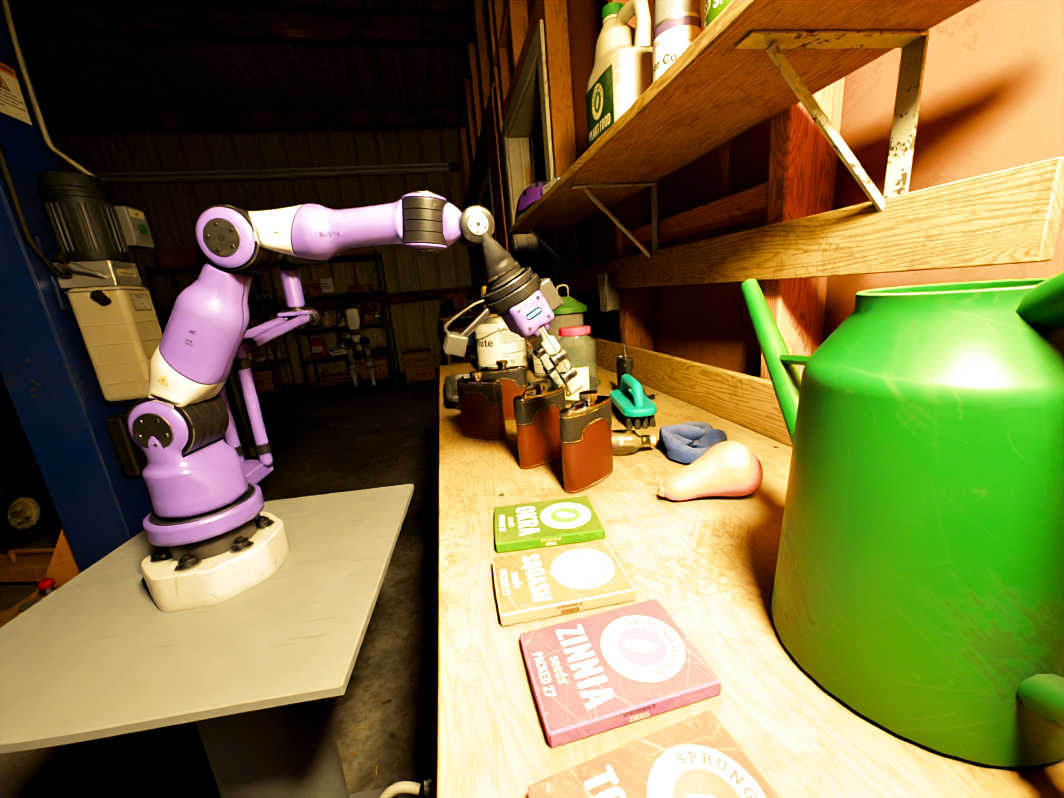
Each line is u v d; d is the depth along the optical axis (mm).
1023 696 210
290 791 586
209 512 510
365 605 475
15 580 1945
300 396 5886
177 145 5609
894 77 549
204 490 499
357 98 5515
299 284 857
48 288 1451
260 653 420
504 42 2408
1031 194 359
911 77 446
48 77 4632
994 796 214
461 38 4333
